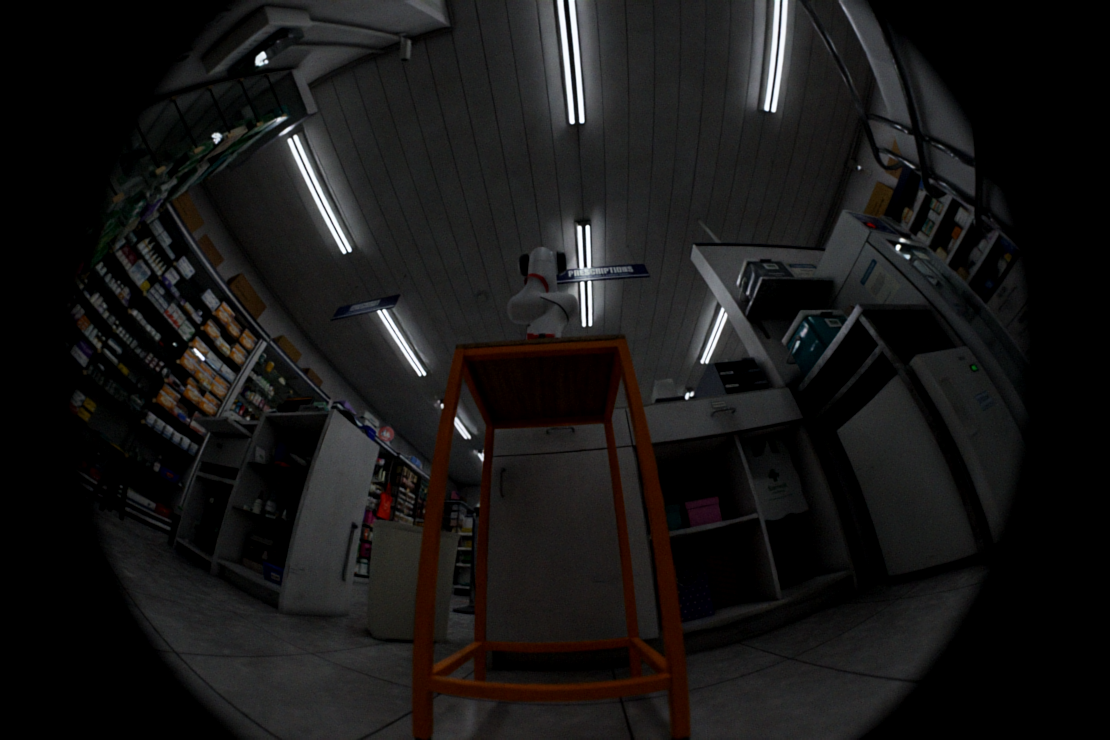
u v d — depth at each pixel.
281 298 2.873
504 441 1.119
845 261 1.099
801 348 1.059
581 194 2.314
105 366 0.786
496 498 0.982
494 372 0.782
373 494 4.457
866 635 0.291
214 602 0.462
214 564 0.776
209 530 0.954
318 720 0.197
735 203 2.291
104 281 0.667
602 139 1.942
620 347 0.679
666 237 2.626
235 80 0.531
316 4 0.394
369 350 3.709
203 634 0.255
